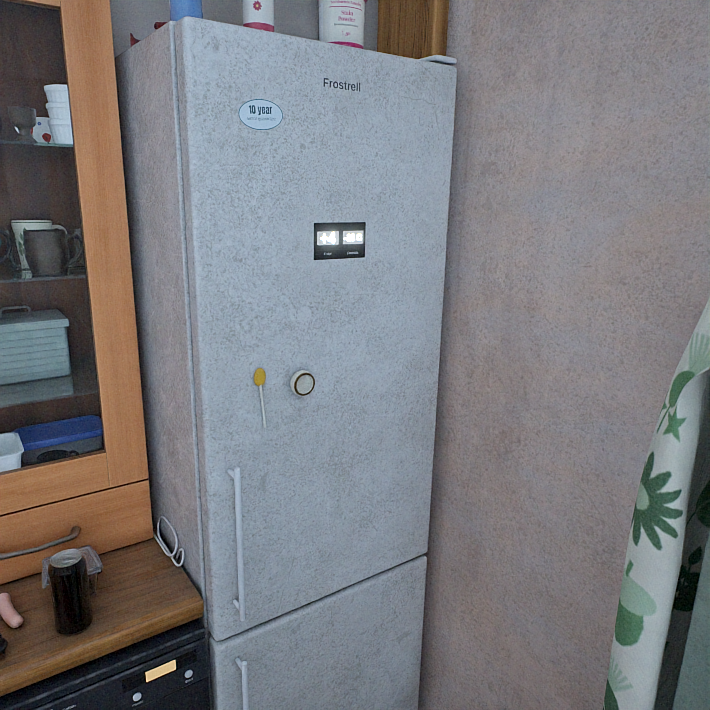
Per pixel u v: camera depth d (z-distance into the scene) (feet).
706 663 2.142
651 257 3.369
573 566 4.122
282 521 4.133
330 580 4.534
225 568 3.950
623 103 3.377
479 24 4.133
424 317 4.456
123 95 4.034
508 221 4.166
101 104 3.789
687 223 3.183
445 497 5.144
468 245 4.509
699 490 2.343
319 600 4.565
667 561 2.194
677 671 2.698
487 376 4.538
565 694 4.343
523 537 4.466
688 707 2.222
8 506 4.035
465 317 4.642
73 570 3.583
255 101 3.323
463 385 4.767
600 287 3.655
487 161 4.245
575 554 4.093
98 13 3.663
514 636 4.691
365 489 4.522
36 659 3.496
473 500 4.859
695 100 3.065
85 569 3.668
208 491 3.756
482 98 4.202
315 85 3.510
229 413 3.694
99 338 4.119
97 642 3.655
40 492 4.134
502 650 4.826
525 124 3.937
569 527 4.103
